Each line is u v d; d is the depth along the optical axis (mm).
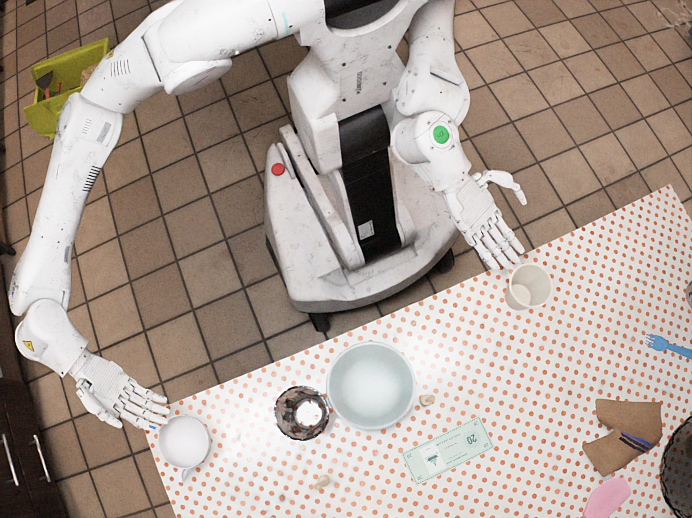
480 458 857
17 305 728
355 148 989
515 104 2015
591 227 980
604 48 2104
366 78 786
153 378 1738
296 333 1767
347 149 983
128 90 648
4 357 1662
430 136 746
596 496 806
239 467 872
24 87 2215
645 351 895
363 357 895
